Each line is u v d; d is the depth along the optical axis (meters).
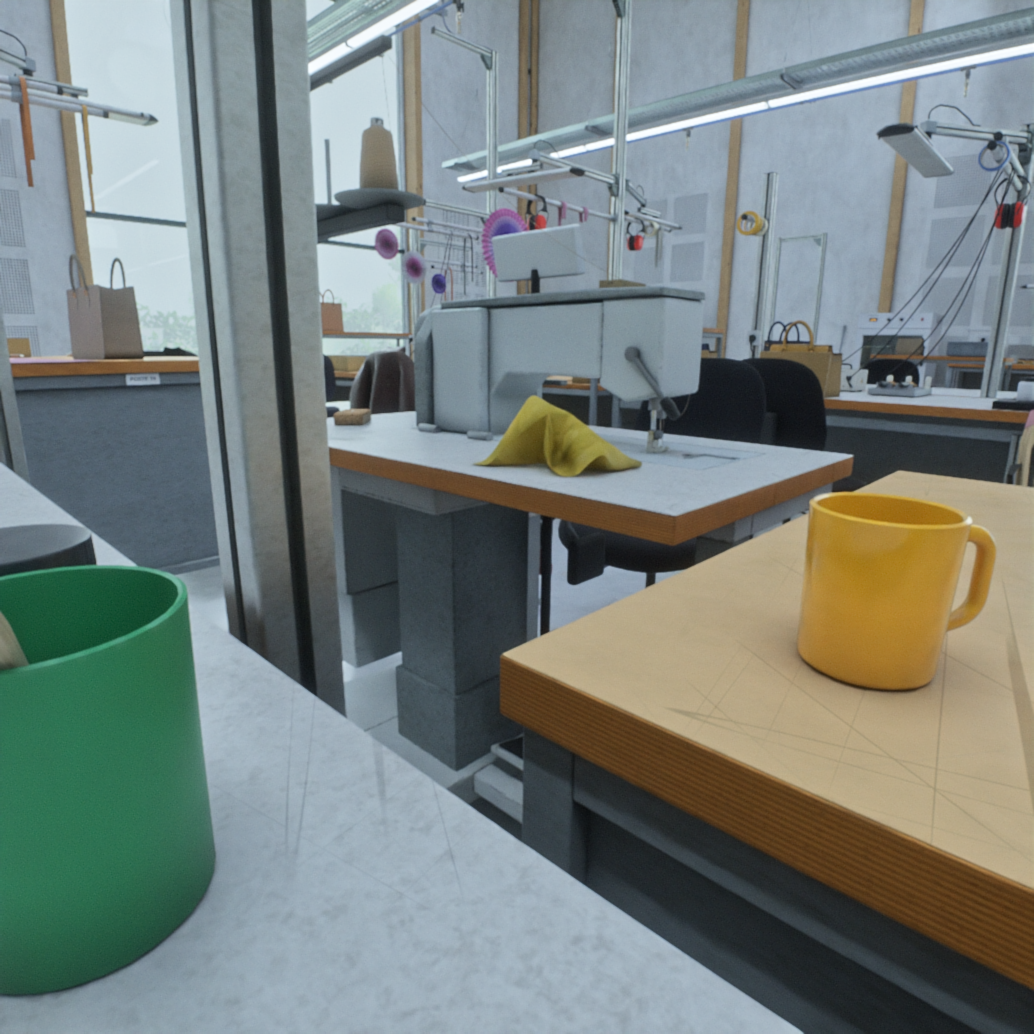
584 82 9.174
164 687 0.179
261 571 0.411
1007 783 0.263
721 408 1.739
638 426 1.898
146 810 0.177
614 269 4.146
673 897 0.356
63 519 0.665
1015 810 0.247
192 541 2.330
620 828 0.375
